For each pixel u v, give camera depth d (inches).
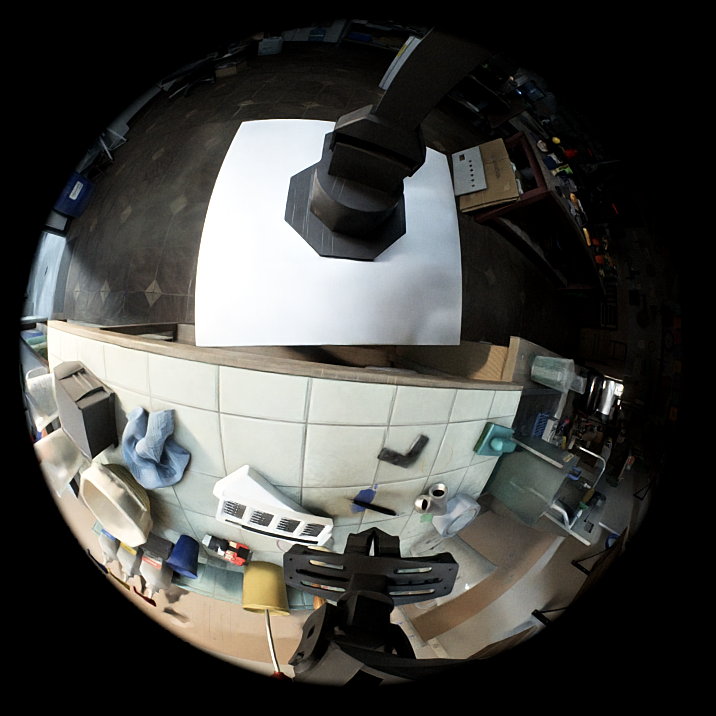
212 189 29.55
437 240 13.04
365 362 36.64
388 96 2.72
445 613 6.23
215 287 9.80
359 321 12.42
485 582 8.90
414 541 13.39
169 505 7.16
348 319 12.22
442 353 27.82
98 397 4.48
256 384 8.09
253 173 8.96
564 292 67.37
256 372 8.03
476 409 11.89
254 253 10.13
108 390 5.33
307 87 25.91
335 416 9.26
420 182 11.99
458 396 11.18
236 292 10.22
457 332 14.58
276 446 8.70
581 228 26.19
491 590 7.35
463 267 49.24
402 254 12.50
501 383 12.75
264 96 23.53
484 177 36.04
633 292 39.98
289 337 11.45
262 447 8.53
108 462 5.32
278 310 11.05
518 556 10.85
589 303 79.21
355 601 2.35
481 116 35.03
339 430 9.42
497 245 52.27
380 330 12.86
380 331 12.87
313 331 11.77
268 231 10.11
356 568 3.93
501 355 17.98
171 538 7.15
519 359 16.16
